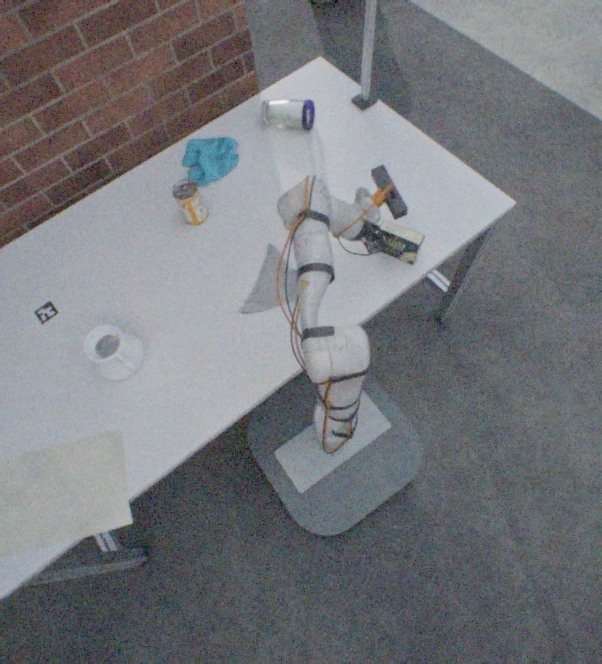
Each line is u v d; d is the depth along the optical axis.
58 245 1.272
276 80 2.564
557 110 2.282
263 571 1.534
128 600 1.534
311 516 1.318
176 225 1.265
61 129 1.216
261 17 2.821
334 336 0.727
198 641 1.467
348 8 2.781
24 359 1.130
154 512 1.646
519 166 2.155
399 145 1.315
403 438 1.387
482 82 2.412
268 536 1.578
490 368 1.757
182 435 1.013
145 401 1.055
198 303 1.153
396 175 1.269
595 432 1.625
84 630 1.509
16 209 1.306
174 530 1.614
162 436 1.016
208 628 1.480
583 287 1.865
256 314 1.125
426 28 2.637
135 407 1.051
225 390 1.049
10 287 1.226
